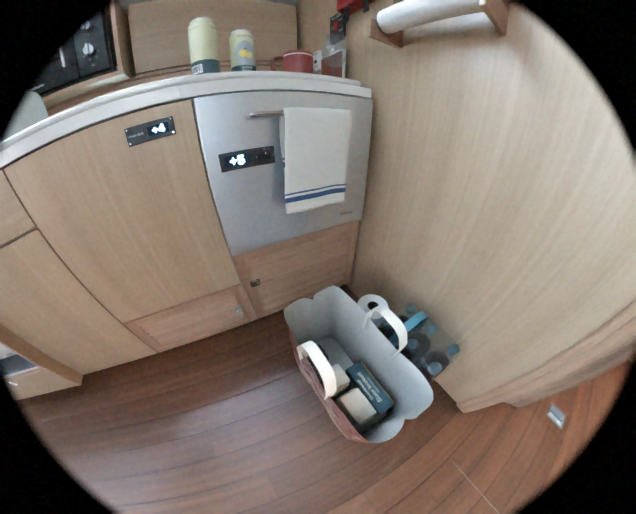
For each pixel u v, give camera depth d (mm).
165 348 606
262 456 412
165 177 338
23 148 120
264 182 454
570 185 162
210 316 634
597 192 125
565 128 135
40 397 316
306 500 304
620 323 104
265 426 496
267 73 303
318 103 386
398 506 266
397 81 363
